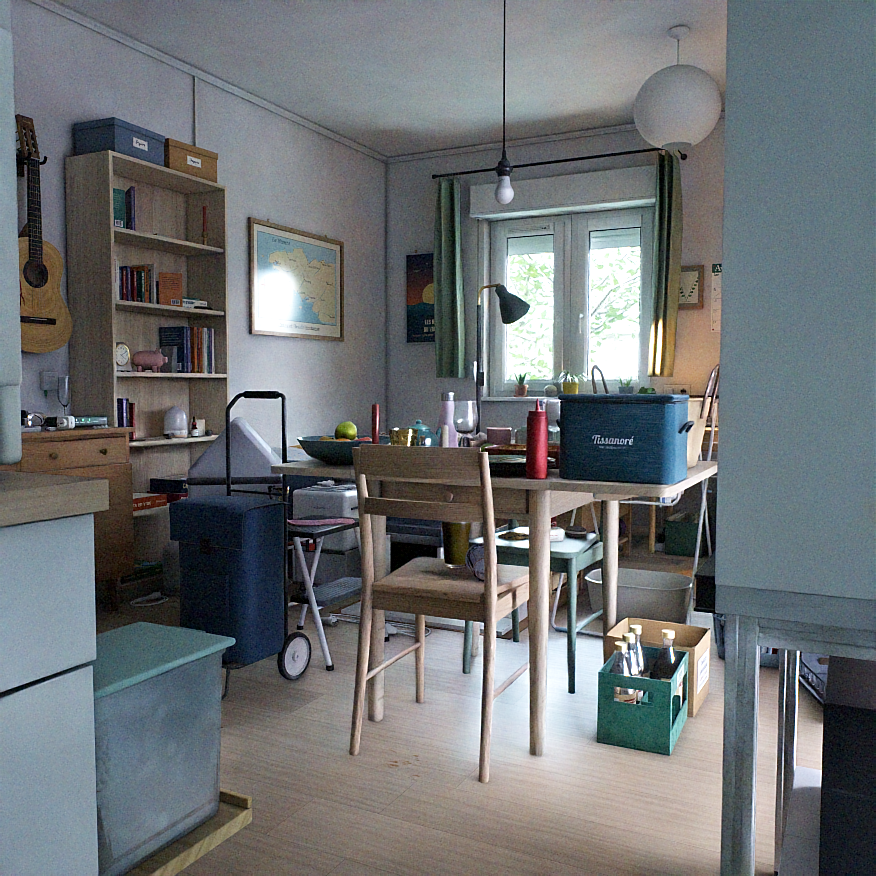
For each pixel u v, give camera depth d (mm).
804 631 911
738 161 902
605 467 2163
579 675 2906
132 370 3979
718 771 2184
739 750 955
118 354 3890
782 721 1679
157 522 4379
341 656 3104
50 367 3818
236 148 4871
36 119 3719
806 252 877
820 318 874
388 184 6336
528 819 1940
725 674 950
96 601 3884
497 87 4818
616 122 5453
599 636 3359
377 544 2463
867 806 1190
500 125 5521
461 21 3946
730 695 949
